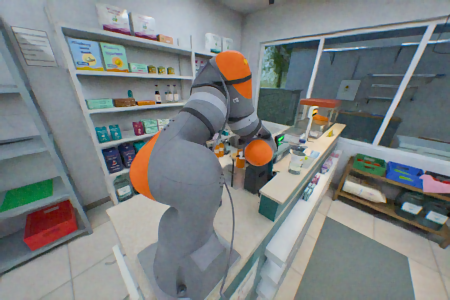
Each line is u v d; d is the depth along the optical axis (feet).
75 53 3.859
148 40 4.874
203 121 1.375
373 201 6.122
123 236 2.036
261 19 8.089
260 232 2.171
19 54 3.812
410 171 5.832
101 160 4.939
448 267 4.538
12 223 4.614
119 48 4.460
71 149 5.099
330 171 5.048
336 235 5.396
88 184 5.760
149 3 5.421
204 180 1.067
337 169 7.601
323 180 4.554
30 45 3.877
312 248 4.941
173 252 1.339
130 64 4.768
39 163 4.653
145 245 1.938
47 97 4.369
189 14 6.544
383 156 6.314
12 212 3.648
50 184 4.633
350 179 6.716
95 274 4.056
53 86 4.388
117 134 5.112
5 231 4.557
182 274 1.434
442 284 4.131
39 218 4.934
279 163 4.076
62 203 5.254
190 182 1.037
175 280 1.412
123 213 2.382
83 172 5.534
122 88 5.619
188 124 1.344
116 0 4.787
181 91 7.319
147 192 1.113
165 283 1.448
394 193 6.394
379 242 5.212
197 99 1.440
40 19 3.879
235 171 3.620
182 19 6.400
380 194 5.967
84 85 4.856
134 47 5.501
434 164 5.446
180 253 1.337
